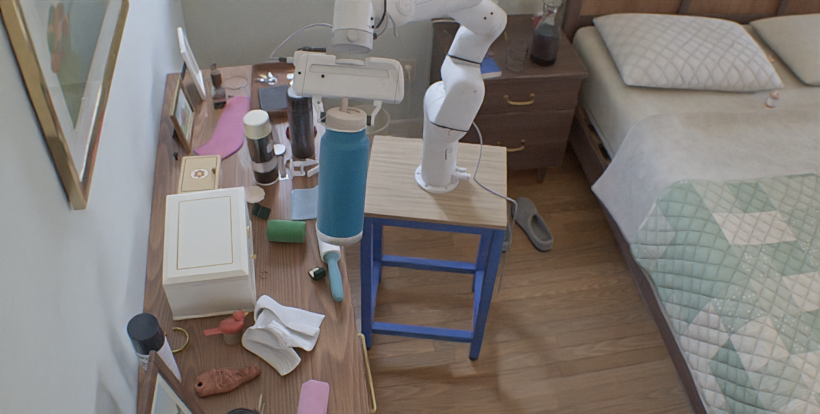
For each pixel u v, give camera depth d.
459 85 1.691
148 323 1.280
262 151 1.737
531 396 2.348
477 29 1.607
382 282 2.657
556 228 2.871
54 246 1.010
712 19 2.719
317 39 2.788
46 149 1.009
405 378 2.383
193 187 1.706
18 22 0.849
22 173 0.903
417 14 1.449
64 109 1.052
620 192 2.491
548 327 2.541
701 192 2.147
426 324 2.536
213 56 2.756
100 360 1.180
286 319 1.521
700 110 2.504
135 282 1.513
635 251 2.325
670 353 2.238
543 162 2.871
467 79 1.689
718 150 2.350
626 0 2.809
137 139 1.667
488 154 2.132
